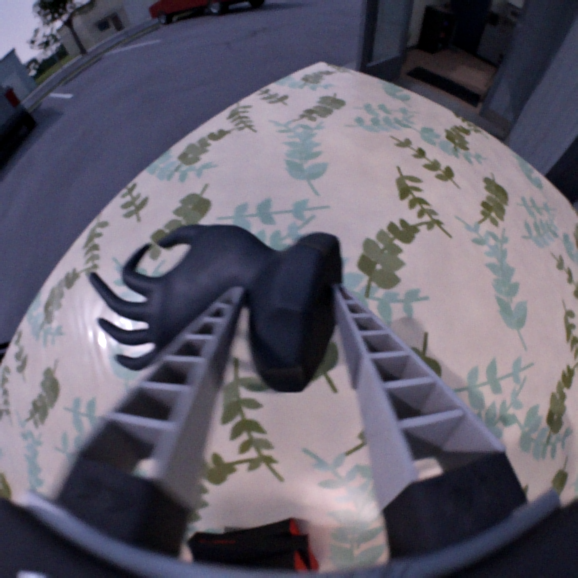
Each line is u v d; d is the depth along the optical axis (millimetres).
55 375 219
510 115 1347
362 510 159
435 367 199
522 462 146
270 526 154
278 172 291
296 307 84
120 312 126
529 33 536
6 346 632
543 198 260
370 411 52
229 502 170
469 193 265
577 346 177
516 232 241
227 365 75
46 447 184
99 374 218
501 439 163
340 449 183
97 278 136
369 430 51
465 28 2182
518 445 155
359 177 280
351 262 241
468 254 235
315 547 147
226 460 185
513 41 722
